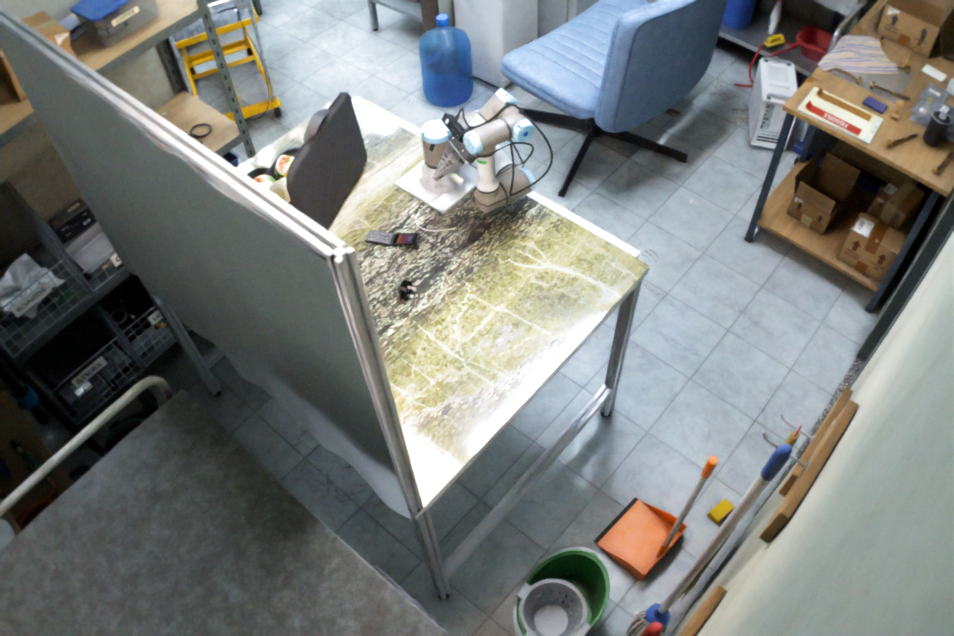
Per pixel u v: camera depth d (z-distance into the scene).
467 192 2.283
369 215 2.255
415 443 1.804
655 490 2.610
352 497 2.641
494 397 1.870
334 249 0.984
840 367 2.869
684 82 3.095
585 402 2.833
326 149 2.083
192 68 4.121
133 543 1.037
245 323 1.510
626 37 2.639
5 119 1.919
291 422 2.829
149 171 1.267
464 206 2.260
